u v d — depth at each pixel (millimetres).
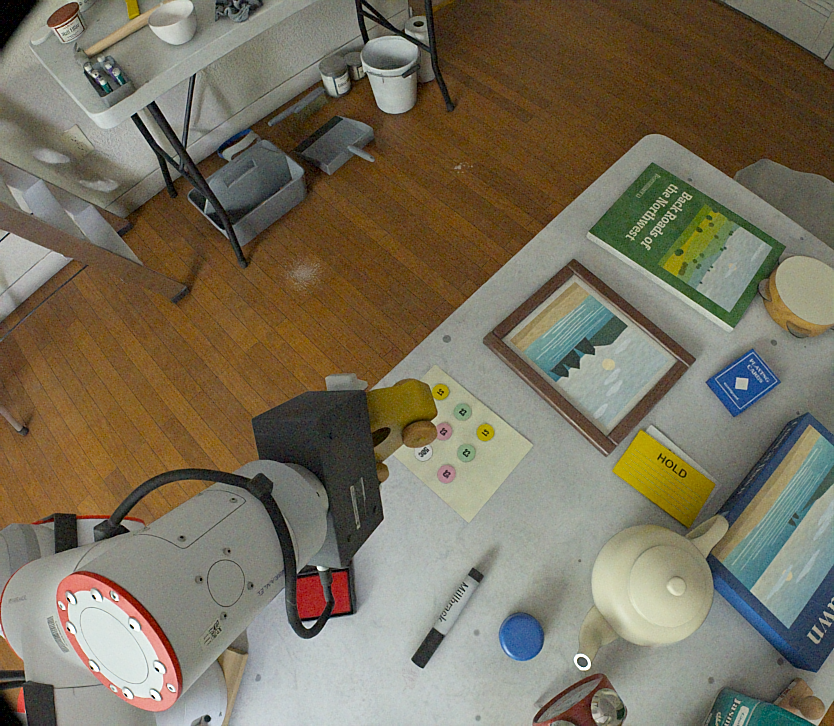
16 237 1468
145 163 1690
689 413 725
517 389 735
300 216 1756
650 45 2162
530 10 2241
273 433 353
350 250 1703
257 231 1707
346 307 1620
